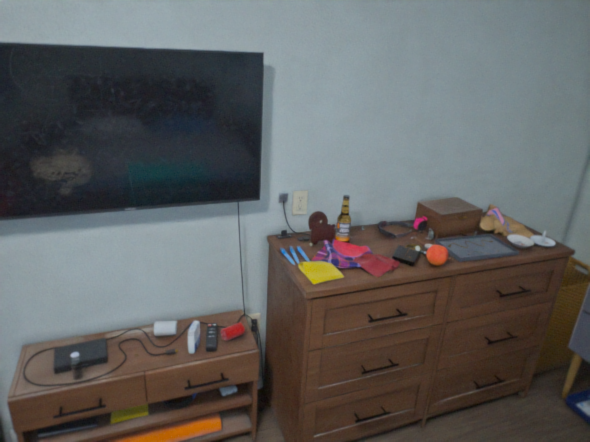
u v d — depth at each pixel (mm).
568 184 2547
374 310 1723
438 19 1888
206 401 1894
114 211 1589
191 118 1566
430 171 2165
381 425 1980
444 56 1963
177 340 1826
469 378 2098
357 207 2090
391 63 1885
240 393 1946
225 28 1605
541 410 2239
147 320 1917
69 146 1461
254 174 1726
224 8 1580
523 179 2406
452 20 1913
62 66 1374
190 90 1531
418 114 2023
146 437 1814
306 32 1712
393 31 1836
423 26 1875
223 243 1912
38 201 1488
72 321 1800
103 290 1799
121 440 1791
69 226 1662
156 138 1549
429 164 2147
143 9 1494
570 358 2551
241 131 1646
